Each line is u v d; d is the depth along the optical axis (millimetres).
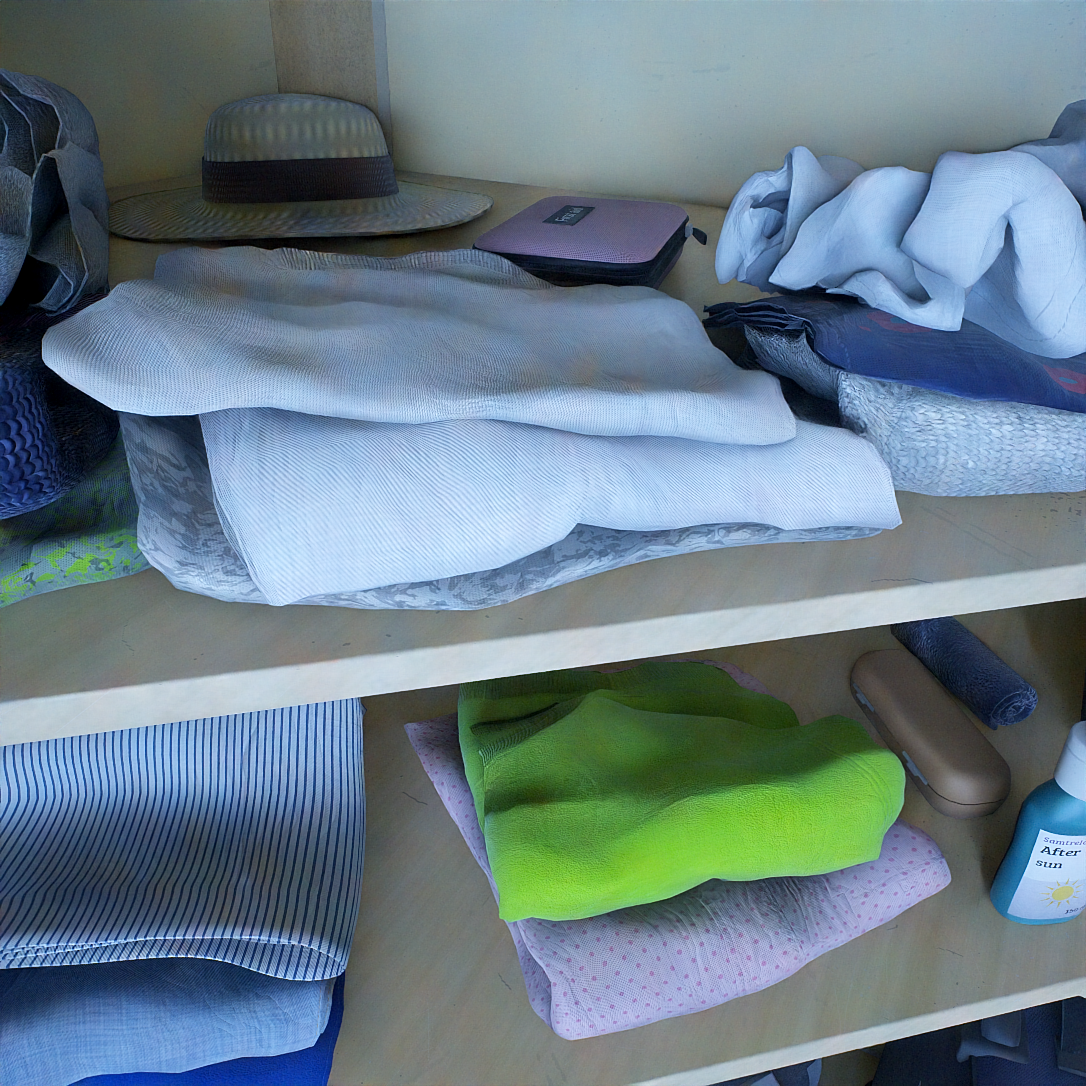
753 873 552
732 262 550
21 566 333
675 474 363
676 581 367
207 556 332
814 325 421
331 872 523
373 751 715
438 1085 497
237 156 879
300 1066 477
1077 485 423
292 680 320
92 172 424
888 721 715
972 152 891
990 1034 795
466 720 696
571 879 521
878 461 383
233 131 873
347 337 380
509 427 351
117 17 1025
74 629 333
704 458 371
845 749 581
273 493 321
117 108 1053
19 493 308
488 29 1070
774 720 696
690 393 366
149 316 345
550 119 1080
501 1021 529
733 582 367
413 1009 534
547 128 1087
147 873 501
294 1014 463
